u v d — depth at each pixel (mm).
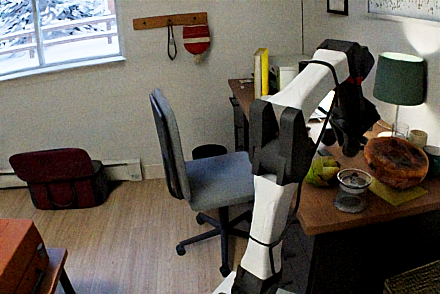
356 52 592
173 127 1341
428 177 1006
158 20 2199
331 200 950
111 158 2602
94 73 2322
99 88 2371
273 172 559
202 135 2591
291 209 1111
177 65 2360
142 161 2635
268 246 584
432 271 955
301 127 509
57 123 2443
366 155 948
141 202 2373
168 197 2420
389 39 1385
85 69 2291
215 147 2539
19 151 2502
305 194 992
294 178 536
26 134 2451
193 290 1595
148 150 2602
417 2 1090
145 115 2487
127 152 2593
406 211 870
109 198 2437
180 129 2556
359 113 688
